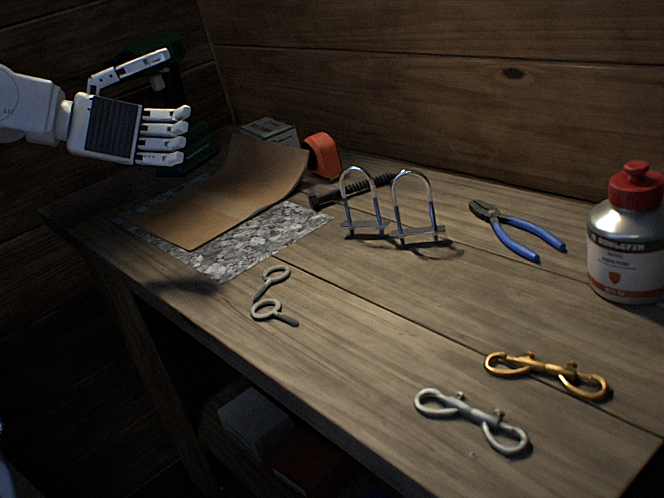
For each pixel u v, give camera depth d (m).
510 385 0.575
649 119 0.746
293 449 1.287
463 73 0.925
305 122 1.300
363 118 1.150
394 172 1.037
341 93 1.164
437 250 0.801
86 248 1.060
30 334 1.351
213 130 1.502
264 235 0.938
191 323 0.789
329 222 0.931
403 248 0.823
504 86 0.881
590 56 0.764
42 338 1.370
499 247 0.776
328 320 0.721
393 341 0.664
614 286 0.628
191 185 1.180
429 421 0.558
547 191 0.914
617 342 0.593
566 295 0.669
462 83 0.935
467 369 0.604
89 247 1.040
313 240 0.894
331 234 0.898
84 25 1.257
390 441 0.548
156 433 1.627
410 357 0.636
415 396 0.588
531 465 0.497
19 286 1.311
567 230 0.777
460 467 0.509
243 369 0.716
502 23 0.834
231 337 0.732
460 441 0.532
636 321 0.612
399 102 1.058
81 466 1.514
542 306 0.661
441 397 0.569
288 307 0.761
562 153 0.861
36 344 1.365
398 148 1.116
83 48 1.268
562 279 0.694
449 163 1.037
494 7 0.832
